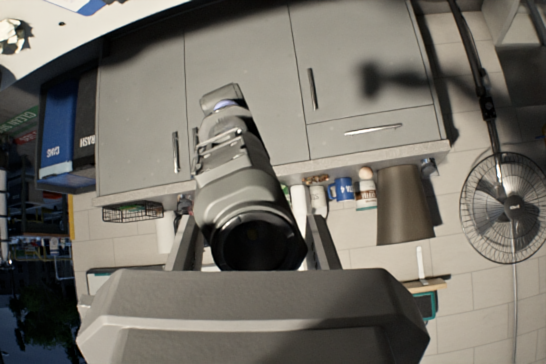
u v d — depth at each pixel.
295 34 1.521
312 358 0.100
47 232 3.775
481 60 1.852
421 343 0.117
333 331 0.108
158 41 1.700
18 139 3.041
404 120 1.375
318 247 0.161
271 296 0.117
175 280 0.122
